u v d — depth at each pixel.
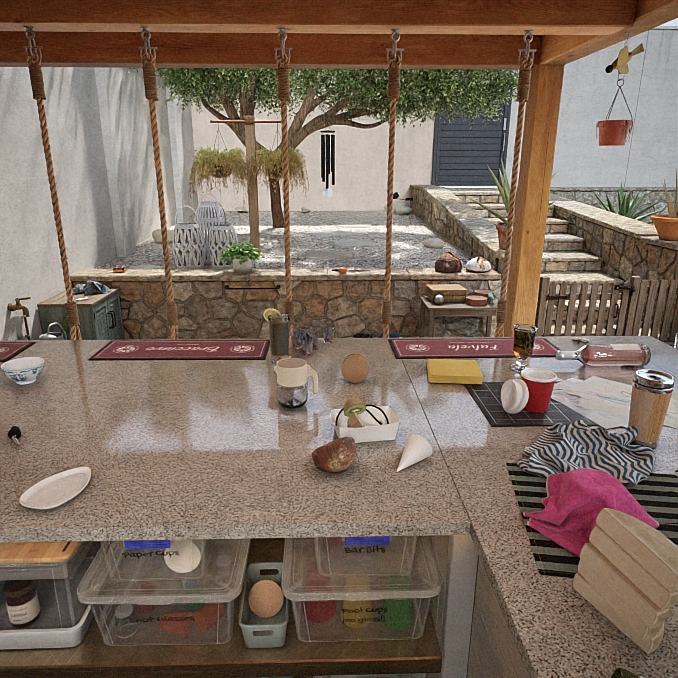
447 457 1.270
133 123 6.080
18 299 3.612
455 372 1.716
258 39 2.763
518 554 0.952
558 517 0.982
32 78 2.018
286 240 2.235
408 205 9.379
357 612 1.181
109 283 4.545
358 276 4.551
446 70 5.875
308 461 1.252
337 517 1.052
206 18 1.929
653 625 0.725
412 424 1.433
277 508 1.080
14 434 1.336
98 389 1.656
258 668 1.177
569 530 0.975
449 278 4.577
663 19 1.952
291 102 7.527
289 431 1.394
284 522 1.037
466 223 5.850
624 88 8.902
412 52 2.800
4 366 1.697
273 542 1.545
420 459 1.233
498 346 2.042
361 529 1.038
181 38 2.752
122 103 5.745
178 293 4.577
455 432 1.390
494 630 0.999
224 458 1.265
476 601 1.117
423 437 1.235
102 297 4.178
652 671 0.731
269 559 1.478
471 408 1.528
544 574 0.904
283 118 2.091
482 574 1.072
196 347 2.029
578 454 1.270
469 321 4.719
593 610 0.832
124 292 4.559
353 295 4.624
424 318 4.586
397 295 4.627
